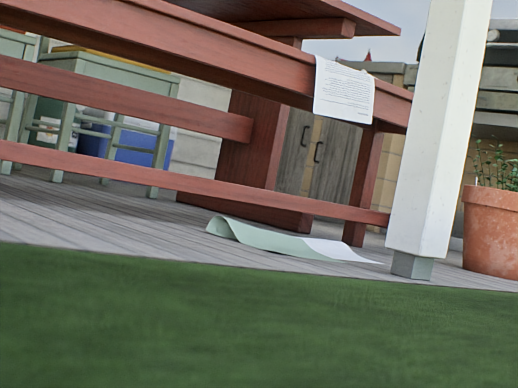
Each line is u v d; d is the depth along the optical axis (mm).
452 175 1588
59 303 657
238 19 2802
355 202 2342
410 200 1589
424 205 1560
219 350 608
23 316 579
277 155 2638
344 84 1828
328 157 4299
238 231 1688
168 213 2161
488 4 1593
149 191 2822
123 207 2031
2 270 753
